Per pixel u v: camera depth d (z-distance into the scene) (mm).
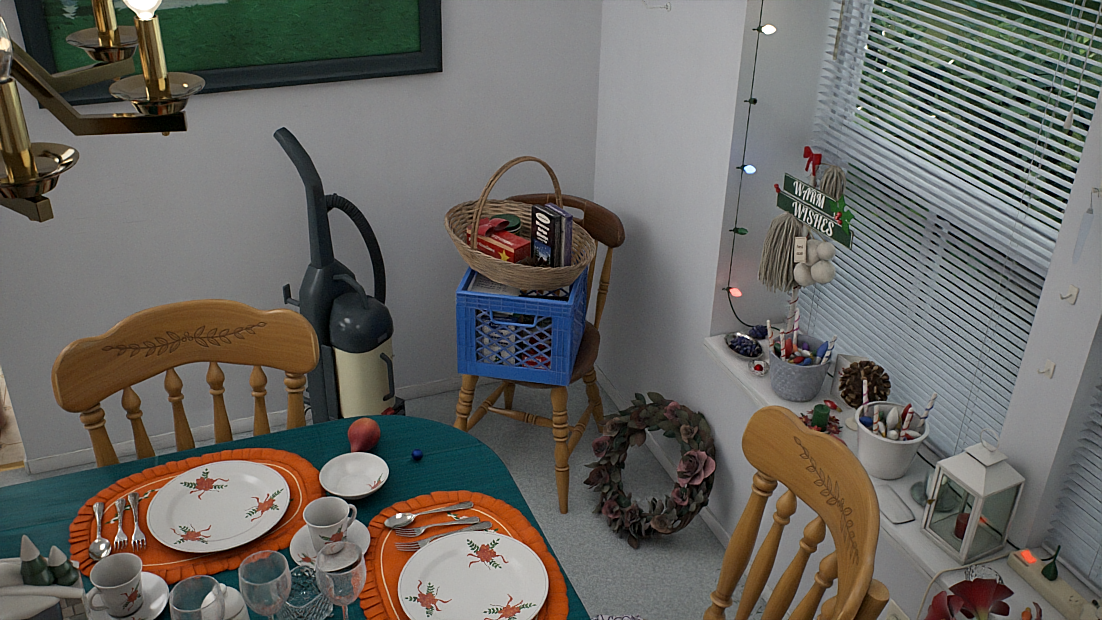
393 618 1800
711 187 2814
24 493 2074
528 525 2019
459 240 2956
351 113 3144
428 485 2123
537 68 3303
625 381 3609
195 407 3413
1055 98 1992
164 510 2007
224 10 2848
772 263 2739
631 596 2893
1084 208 1921
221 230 3164
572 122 3441
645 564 3004
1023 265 2218
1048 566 2088
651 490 3296
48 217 934
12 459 3362
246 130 3049
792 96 2682
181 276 3185
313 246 3049
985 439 2322
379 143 3223
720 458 3024
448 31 3137
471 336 2964
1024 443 2159
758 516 2064
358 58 3043
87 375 2149
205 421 3452
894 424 2380
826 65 2676
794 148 2763
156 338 2230
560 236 2912
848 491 1800
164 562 1907
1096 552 2103
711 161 2791
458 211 3176
